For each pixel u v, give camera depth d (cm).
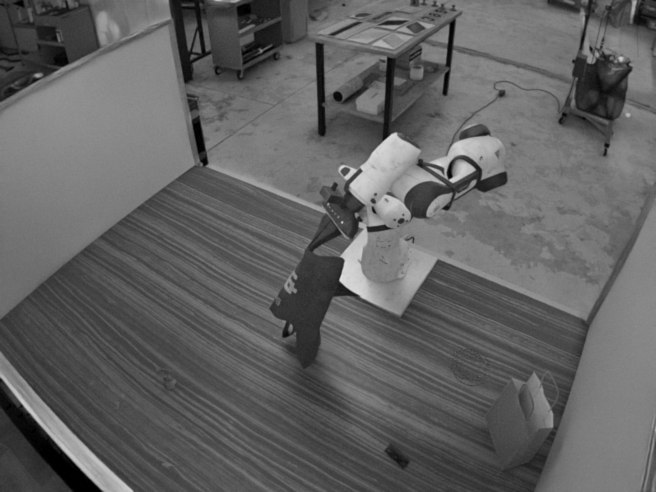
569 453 96.8
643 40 632.9
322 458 123.7
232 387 140.8
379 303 162.0
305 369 145.4
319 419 132.7
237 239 189.6
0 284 154.8
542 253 279.0
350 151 364.8
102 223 192.2
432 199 109.1
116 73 169.5
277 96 439.3
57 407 133.0
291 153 364.6
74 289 170.8
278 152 366.2
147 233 193.7
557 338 149.5
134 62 174.7
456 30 587.6
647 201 115.0
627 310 103.2
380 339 153.0
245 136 386.0
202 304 165.3
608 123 378.8
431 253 181.8
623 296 114.2
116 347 151.3
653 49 601.1
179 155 218.3
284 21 532.1
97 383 140.6
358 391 139.2
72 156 166.7
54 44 487.9
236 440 127.8
